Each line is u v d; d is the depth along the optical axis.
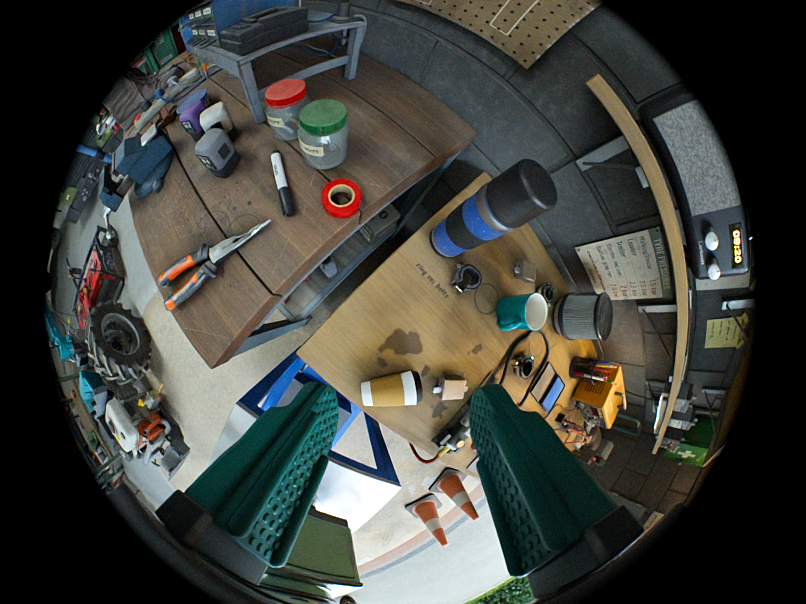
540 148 0.336
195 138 0.220
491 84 0.282
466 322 0.446
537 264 0.518
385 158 0.335
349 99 0.322
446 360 0.429
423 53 0.289
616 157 0.208
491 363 0.459
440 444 0.395
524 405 0.487
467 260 0.455
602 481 0.520
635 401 0.515
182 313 0.231
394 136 0.342
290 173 0.290
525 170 0.181
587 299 0.419
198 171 0.238
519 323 0.382
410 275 0.418
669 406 0.158
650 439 0.425
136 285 0.716
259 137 0.274
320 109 0.210
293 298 0.865
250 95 0.195
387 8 0.180
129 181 0.135
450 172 0.600
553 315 0.518
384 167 0.333
